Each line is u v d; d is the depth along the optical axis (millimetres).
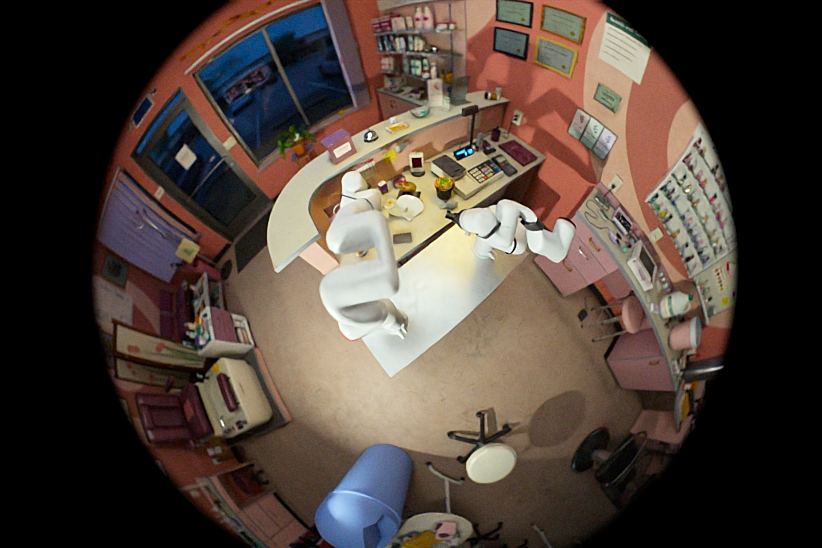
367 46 1343
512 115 1205
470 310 929
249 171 1765
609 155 722
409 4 691
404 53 1186
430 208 1111
